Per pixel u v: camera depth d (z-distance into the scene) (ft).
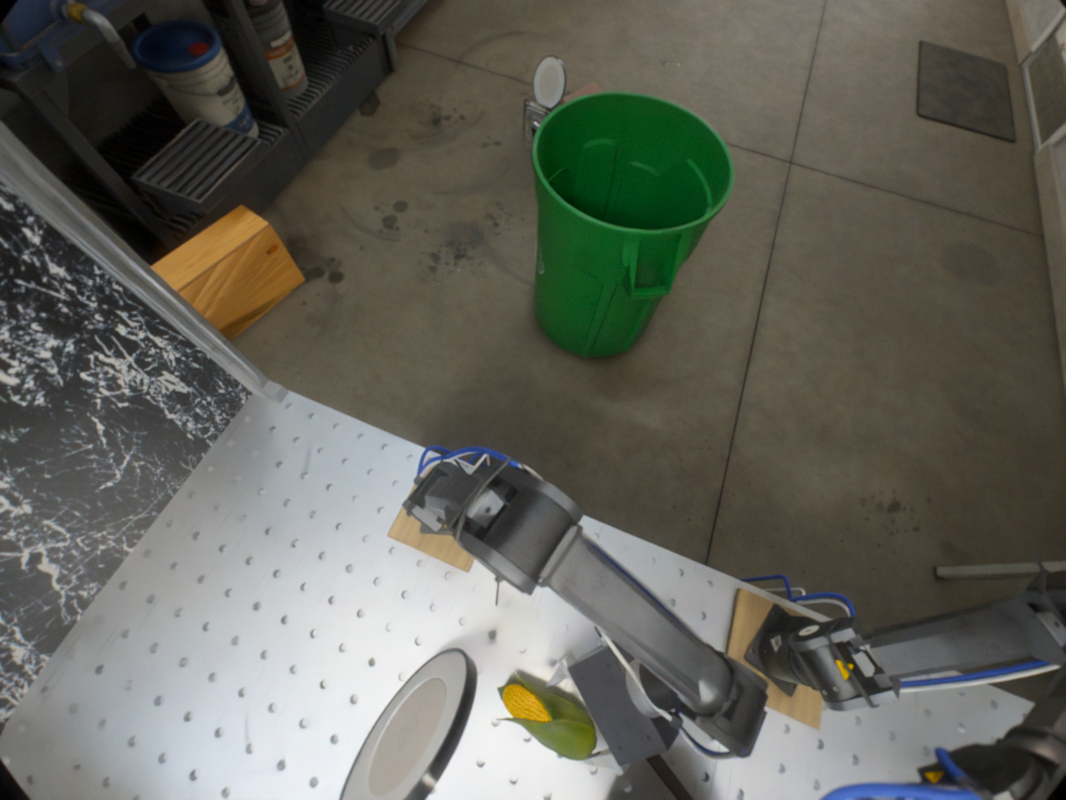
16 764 1.951
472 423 5.978
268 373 6.103
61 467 1.875
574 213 4.170
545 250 5.182
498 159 8.099
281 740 2.064
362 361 6.262
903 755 2.182
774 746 2.166
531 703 2.032
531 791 2.040
